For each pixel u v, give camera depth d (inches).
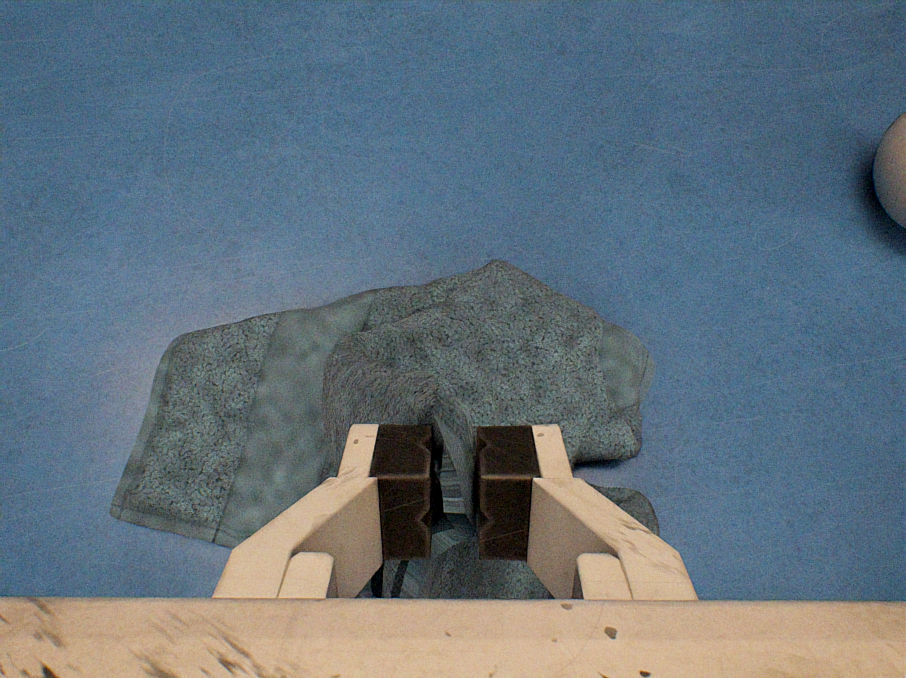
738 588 11.34
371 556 4.03
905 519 11.94
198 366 11.53
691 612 2.59
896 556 11.70
